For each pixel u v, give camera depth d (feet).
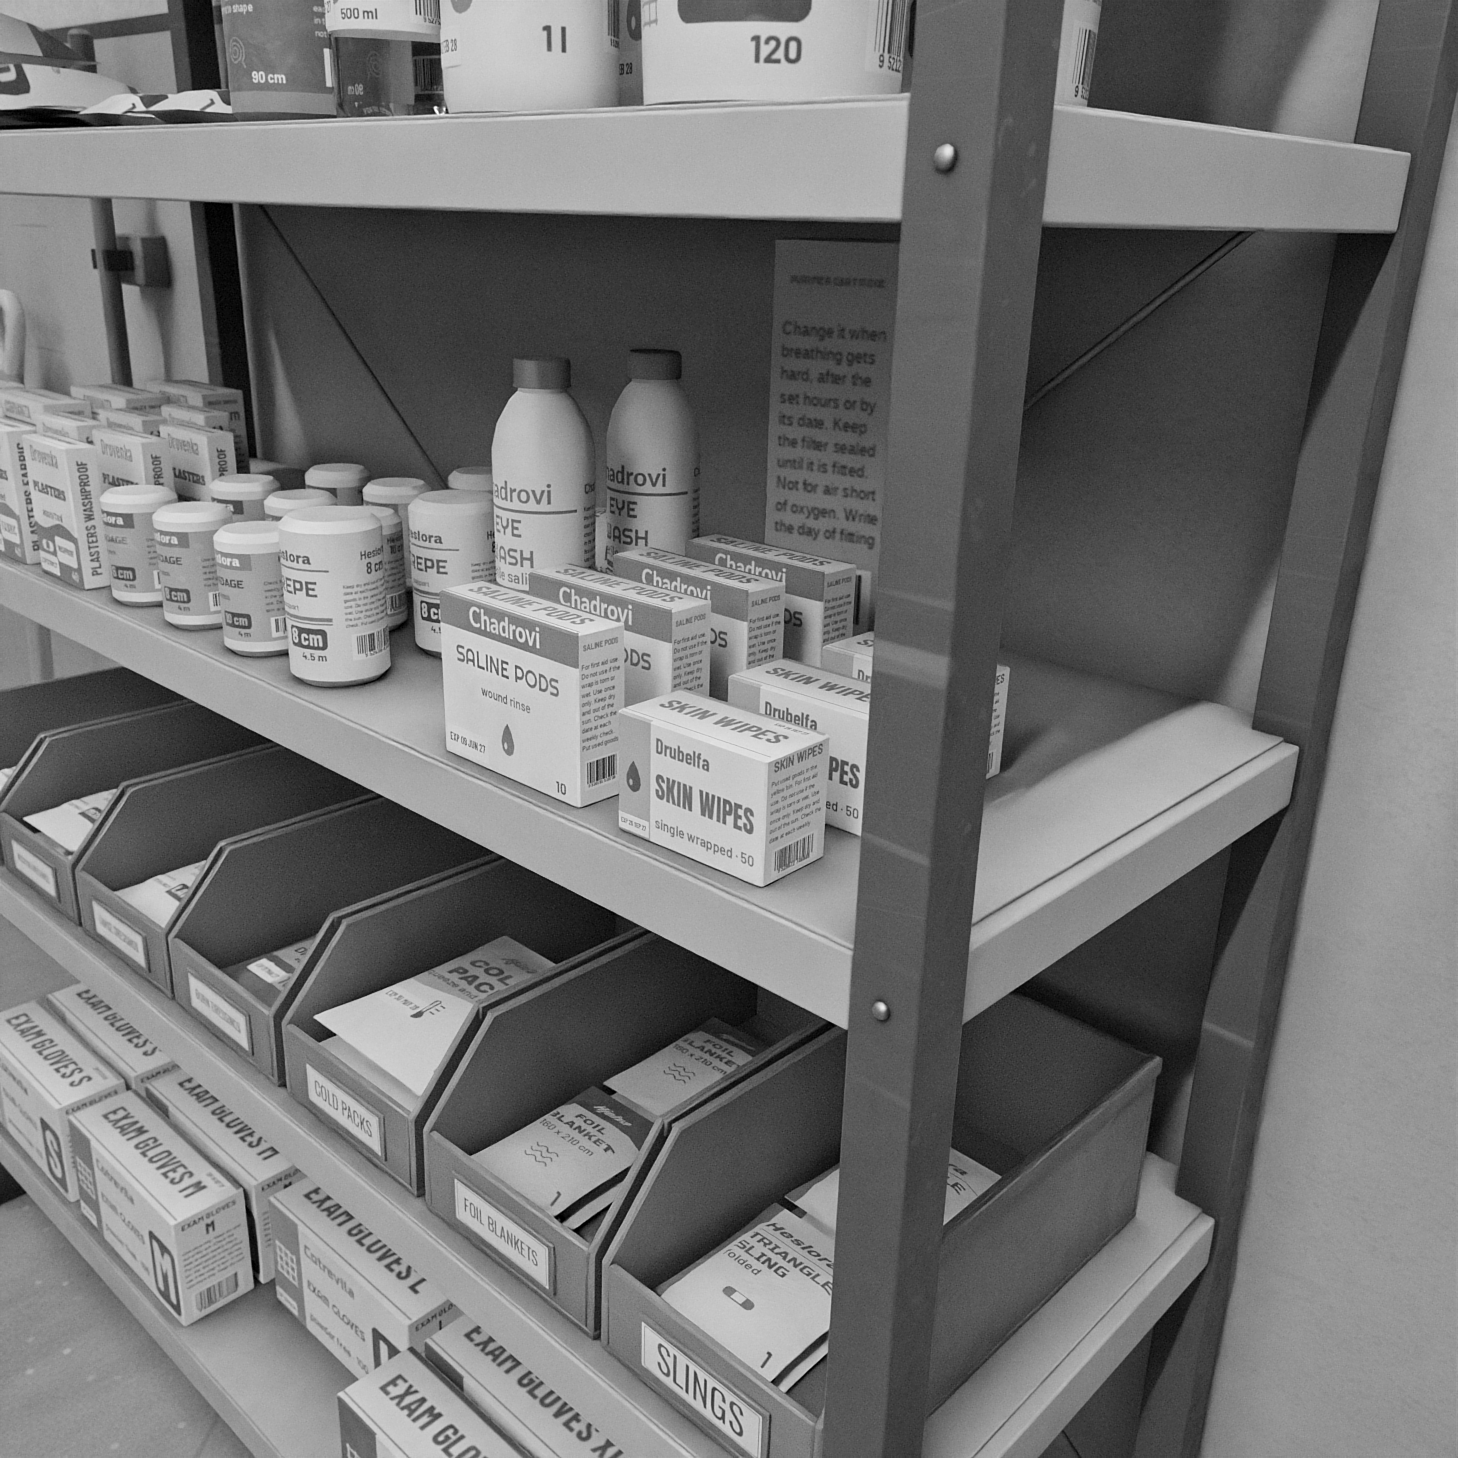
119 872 4.098
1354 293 2.402
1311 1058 2.986
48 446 3.390
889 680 1.691
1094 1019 3.351
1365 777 2.762
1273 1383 3.249
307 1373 4.097
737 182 1.680
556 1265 2.677
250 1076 3.427
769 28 1.722
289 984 3.331
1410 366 2.531
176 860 4.226
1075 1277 2.847
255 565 2.904
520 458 2.643
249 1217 4.375
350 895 4.032
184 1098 4.696
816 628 2.625
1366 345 2.408
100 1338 4.761
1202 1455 3.441
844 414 2.783
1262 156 1.903
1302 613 2.593
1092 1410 3.653
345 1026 3.275
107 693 5.117
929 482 1.581
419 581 2.963
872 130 1.532
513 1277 2.804
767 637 2.509
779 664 2.362
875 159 1.538
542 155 1.903
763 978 1.991
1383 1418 3.076
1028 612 3.207
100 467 3.628
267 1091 3.371
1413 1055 2.831
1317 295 2.612
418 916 3.493
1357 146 2.135
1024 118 1.456
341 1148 3.174
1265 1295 3.207
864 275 2.678
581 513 2.714
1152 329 2.845
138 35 5.342
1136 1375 3.524
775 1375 2.469
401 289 4.578
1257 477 2.768
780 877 2.040
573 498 2.688
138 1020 3.809
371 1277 3.932
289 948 3.839
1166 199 1.743
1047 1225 2.676
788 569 2.637
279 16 2.374
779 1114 2.845
